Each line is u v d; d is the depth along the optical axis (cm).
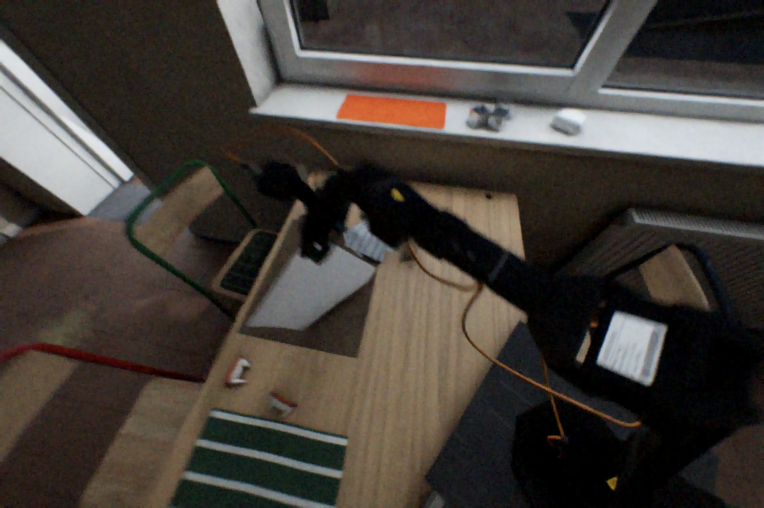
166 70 84.6
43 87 154.4
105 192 196.6
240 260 110.9
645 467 27.7
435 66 83.7
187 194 91.1
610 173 83.4
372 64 86.8
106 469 73.3
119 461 74.2
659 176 81.1
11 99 145.8
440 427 53.4
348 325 65.3
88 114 106.1
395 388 57.5
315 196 36.6
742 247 84.2
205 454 51.2
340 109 87.5
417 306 67.9
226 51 76.2
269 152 104.4
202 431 53.2
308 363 60.5
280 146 100.8
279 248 78.5
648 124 81.1
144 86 91.1
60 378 65.7
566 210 98.8
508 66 82.2
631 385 18.5
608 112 85.1
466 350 61.7
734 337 18.2
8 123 146.1
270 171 34.9
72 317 145.3
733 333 18.3
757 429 113.8
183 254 168.0
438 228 27.1
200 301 149.8
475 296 27.3
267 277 73.0
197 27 72.5
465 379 58.3
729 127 79.8
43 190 166.6
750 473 105.8
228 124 97.2
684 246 70.1
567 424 46.2
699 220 84.0
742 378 17.9
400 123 82.5
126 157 123.6
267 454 51.2
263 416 54.8
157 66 84.1
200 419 54.7
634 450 30.4
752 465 107.1
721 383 18.1
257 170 34.5
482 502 43.8
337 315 66.7
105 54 84.3
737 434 112.9
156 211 82.1
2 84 141.3
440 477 45.6
